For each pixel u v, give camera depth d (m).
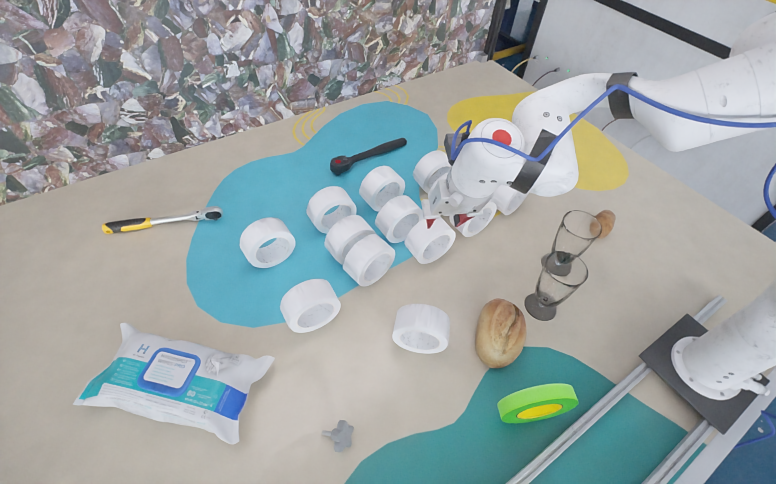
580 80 0.505
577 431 0.712
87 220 0.971
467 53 1.538
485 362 0.778
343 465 0.675
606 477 0.687
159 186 1.057
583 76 0.502
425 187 1.057
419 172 1.044
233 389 0.686
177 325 0.815
